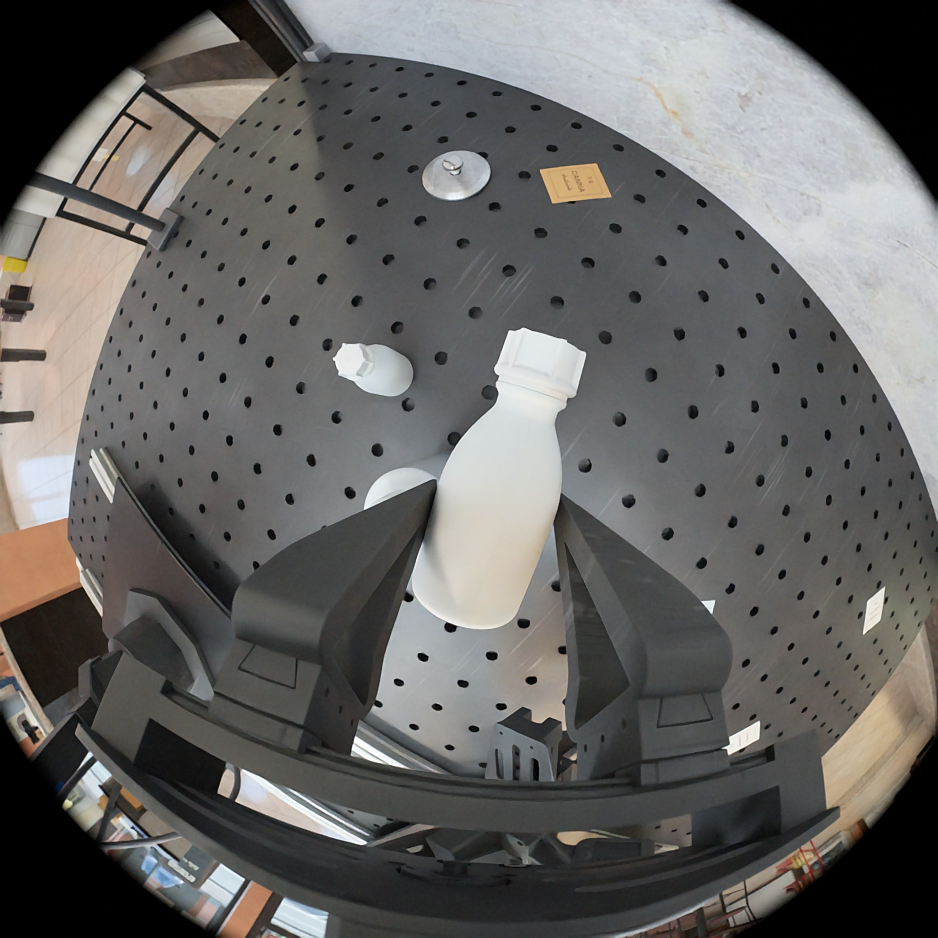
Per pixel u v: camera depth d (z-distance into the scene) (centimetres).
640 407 30.7
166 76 60.8
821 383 27.5
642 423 30.8
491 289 31.0
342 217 31.7
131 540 36.4
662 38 11.6
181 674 34.9
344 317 32.9
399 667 36.6
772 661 31.5
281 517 36.2
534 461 10.5
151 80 61.7
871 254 15.2
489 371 31.9
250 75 67.8
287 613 5.7
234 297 34.1
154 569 36.2
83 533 44.0
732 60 9.7
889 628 28.1
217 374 35.4
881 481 27.1
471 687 35.9
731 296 28.1
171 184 122.4
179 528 38.8
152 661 31.2
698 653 5.4
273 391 34.7
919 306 13.1
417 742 38.0
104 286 135.9
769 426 29.1
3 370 184.2
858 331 23.9
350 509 35.0
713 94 14.5
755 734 32.6
